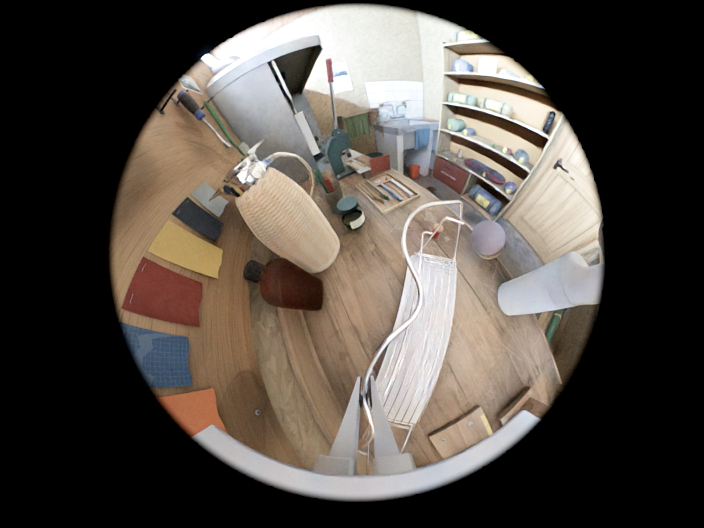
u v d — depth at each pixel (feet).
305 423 0.336
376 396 0.190
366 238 1.225
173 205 0.232
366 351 0.768
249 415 0.166
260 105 0.839
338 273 1.122
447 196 4.822
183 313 0.193
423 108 3.718
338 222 1.420
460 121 2.529
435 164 4.827
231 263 0.571
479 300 0.705
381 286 0.978
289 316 0.873
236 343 0.363
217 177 0.584
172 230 0.226
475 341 0.576
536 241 2.266
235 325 0.415
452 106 2.416
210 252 0.435
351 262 1.143
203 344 0.216
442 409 0.393
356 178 1.808
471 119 2.338
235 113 0.725
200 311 0.275
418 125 3.258
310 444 0.223
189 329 0.192
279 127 1.259
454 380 0.489
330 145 1.460
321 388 0.621
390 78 2.355
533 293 0.319
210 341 0.252
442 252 0.971
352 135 4.103
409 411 0.433
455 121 2.602
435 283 0.761
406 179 1.535
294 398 0.439
